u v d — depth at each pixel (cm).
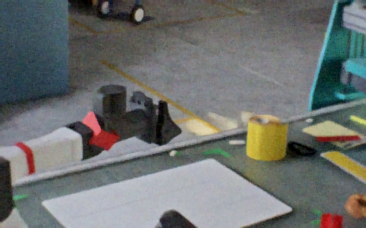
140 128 163.8
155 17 777.8
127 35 711.6
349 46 290.9
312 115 285.5
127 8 811.2
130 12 750.5
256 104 551.6
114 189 223.4
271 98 564.3
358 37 300.3
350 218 213.6
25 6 520.9
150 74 607.0
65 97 553.1
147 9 809.1
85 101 546.6
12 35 522.8
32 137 483.4
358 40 300.9
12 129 494.4
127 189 223.7
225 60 647.8
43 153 147.1
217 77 605.2
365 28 281.8
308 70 630.5
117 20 762.7
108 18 769.5
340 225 203.0
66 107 534.5
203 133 498.6
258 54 667.7
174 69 620.6
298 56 666.8
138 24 750.0
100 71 610.6
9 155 141.7
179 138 489.8
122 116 162.0
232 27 750.3
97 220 205.8
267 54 668.7
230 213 212.0
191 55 658.0
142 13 747.7
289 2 865.4
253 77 608.2
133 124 162.3
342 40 295.7
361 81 287.0
